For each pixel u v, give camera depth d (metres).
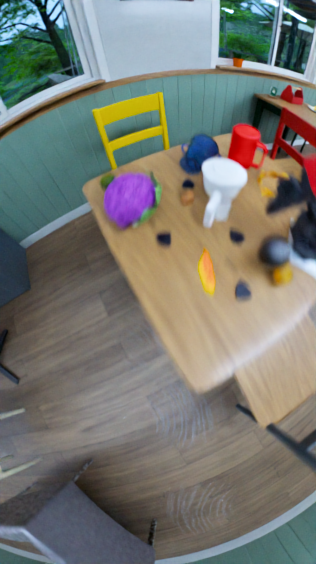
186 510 0.607
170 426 0.883
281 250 0.323
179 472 0.750
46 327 1.169
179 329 0.377
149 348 1.072
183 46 0.581
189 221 0.474
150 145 1.227
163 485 0.715
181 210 0.490
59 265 1.343
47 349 1.110
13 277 1.108
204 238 0.451
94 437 0.874
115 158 1.203
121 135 1.057
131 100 0.660
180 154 0.593
